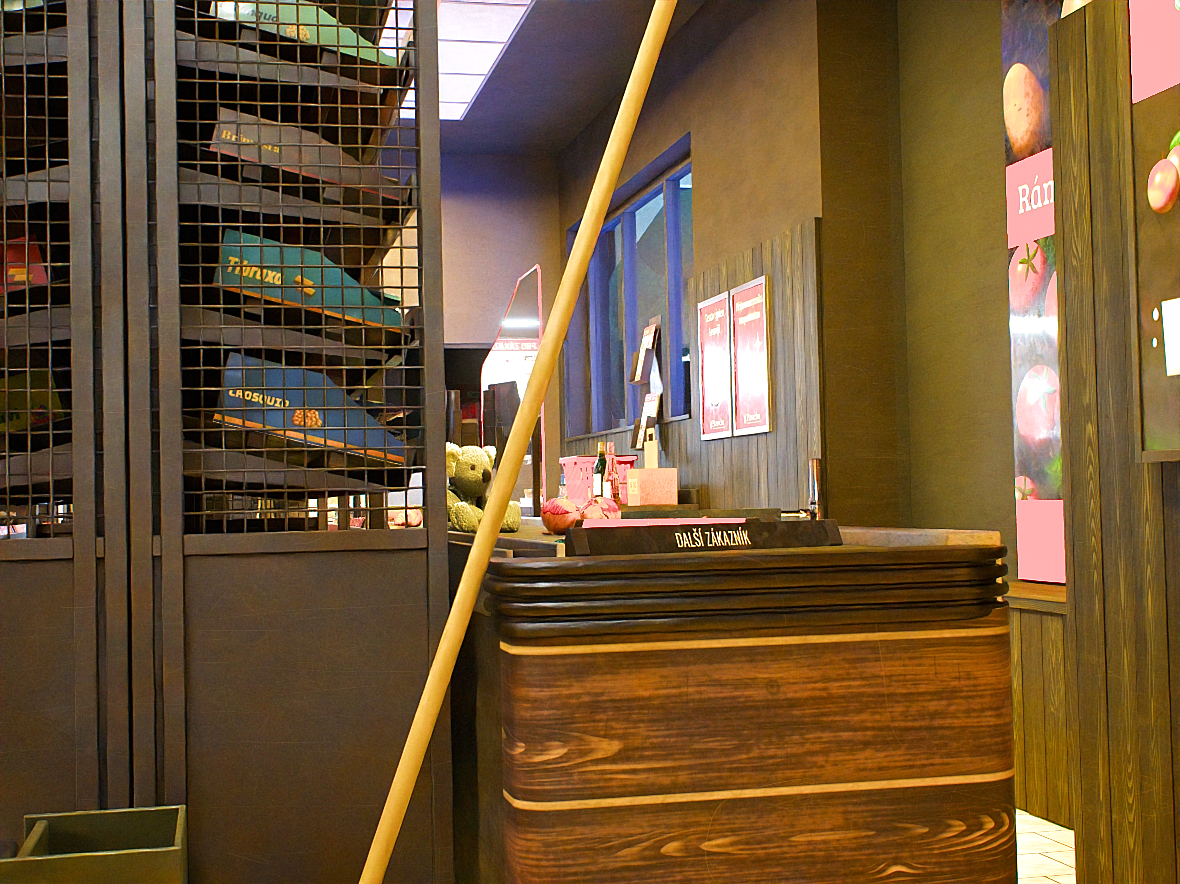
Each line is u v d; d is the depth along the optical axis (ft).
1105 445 10.944
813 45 19.610
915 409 19.382
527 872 5.653
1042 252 16.253
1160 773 10.356
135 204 6.262
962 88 18.040
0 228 7.663
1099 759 11.078
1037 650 14.237
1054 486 16.088
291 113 7.741
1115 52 10.753
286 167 6.602
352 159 6.665
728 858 5.769
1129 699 10.702
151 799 6.194
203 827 6.261
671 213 27.760
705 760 5.763
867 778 5.896
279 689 6.344
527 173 34.251
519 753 5.683
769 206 21.259
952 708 5.980
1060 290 11.500
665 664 5.744
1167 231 9.961
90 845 5.735
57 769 6.150
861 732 5.898
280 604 6.356
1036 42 16.313
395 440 6.663
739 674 5.803
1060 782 13.881
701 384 23.897
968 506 18.045
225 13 6.633
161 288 6.272
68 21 6.232
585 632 5.627
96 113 6.363
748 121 22.048
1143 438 10.256
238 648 6.315
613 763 5.689
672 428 25.640
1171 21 9.890
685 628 5.708
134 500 6.220
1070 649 11.439
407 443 6.674
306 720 6.362
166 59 6.308
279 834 6.323
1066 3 15.729
